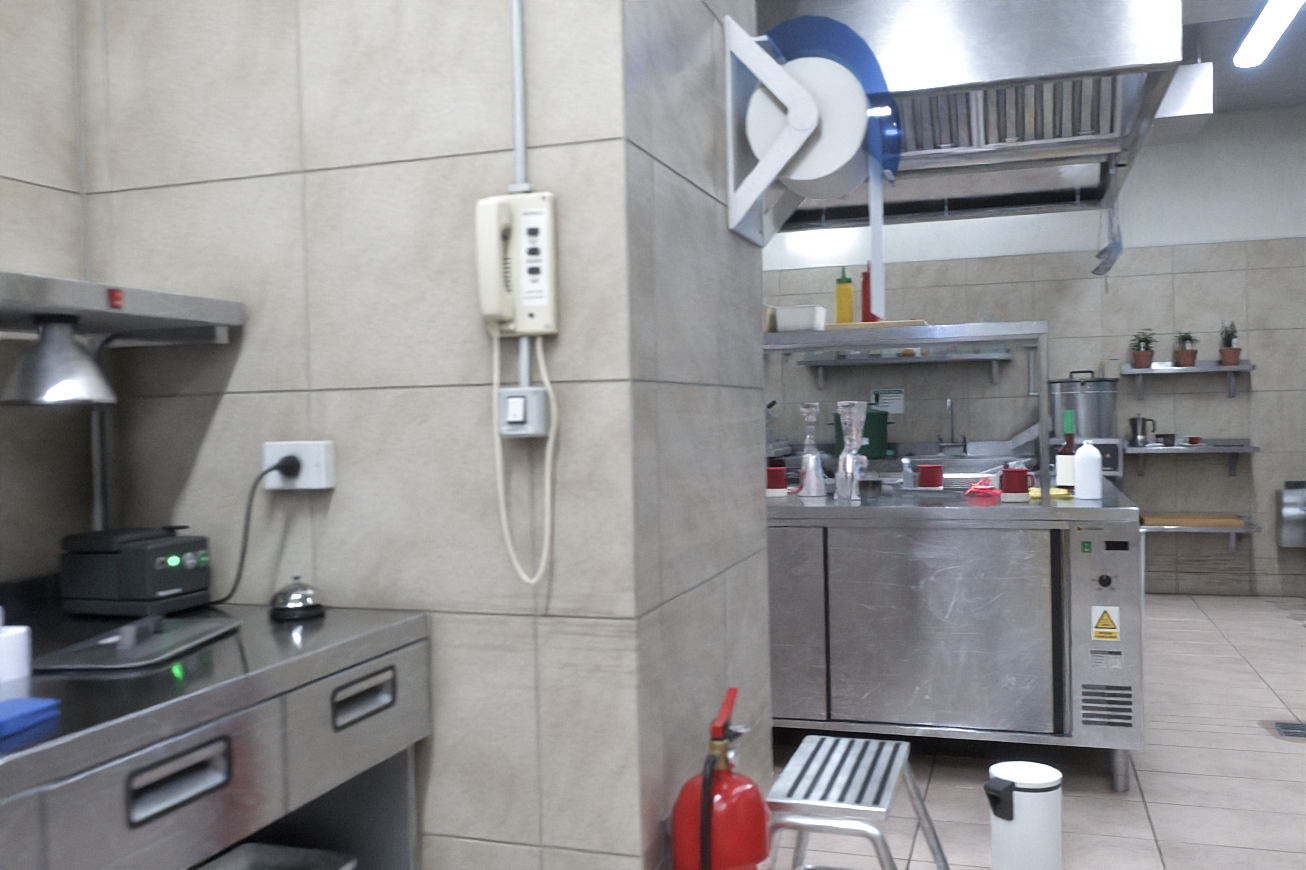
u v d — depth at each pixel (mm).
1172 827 3153
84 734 1156
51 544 1973
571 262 1755
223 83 1949
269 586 1946
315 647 1559
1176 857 2945
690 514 2028
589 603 1760
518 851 1810
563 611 1774
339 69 1876
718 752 1799
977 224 7311
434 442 1838
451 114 1813
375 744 1672
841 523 3632
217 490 1975
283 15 1907
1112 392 6606
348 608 1900
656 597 1833
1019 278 7231
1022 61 3188
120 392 2036
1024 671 3492
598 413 1747
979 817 3264
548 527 1744
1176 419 6963
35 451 1944
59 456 1992
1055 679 3480
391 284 1856
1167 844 3033
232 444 1963
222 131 1952
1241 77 6111
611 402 1740
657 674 1832
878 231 2401
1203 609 6442
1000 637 3512
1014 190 5381
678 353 1973
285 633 1667
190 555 1873
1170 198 6949
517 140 1754
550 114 1759
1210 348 6893
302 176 1907
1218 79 6139
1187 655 5284
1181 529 6678
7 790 1068
